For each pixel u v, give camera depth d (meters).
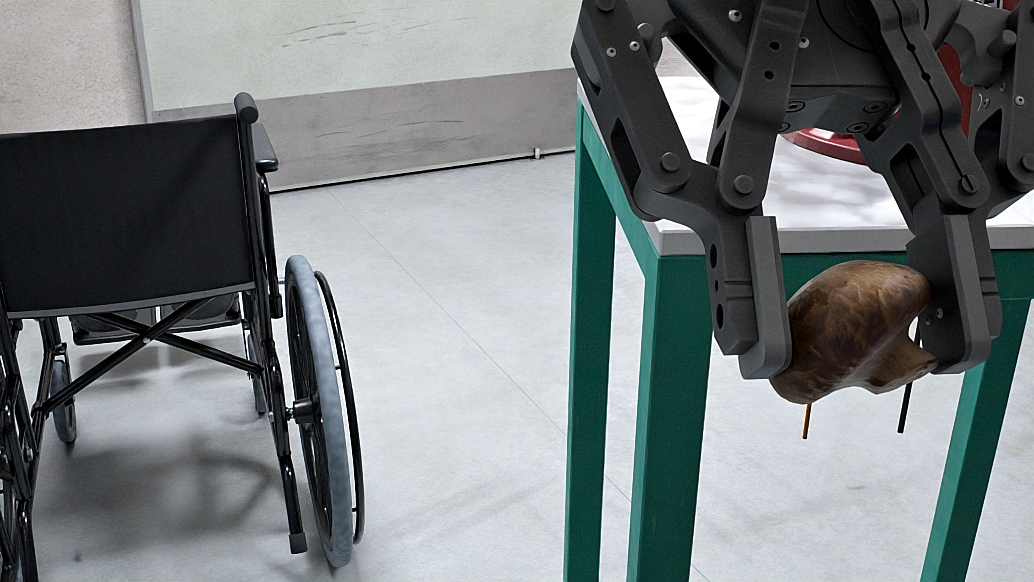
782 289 0.248
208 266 1.587
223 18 3.173
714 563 1.734
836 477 1.966
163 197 1.518
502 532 1.808
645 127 0.258
